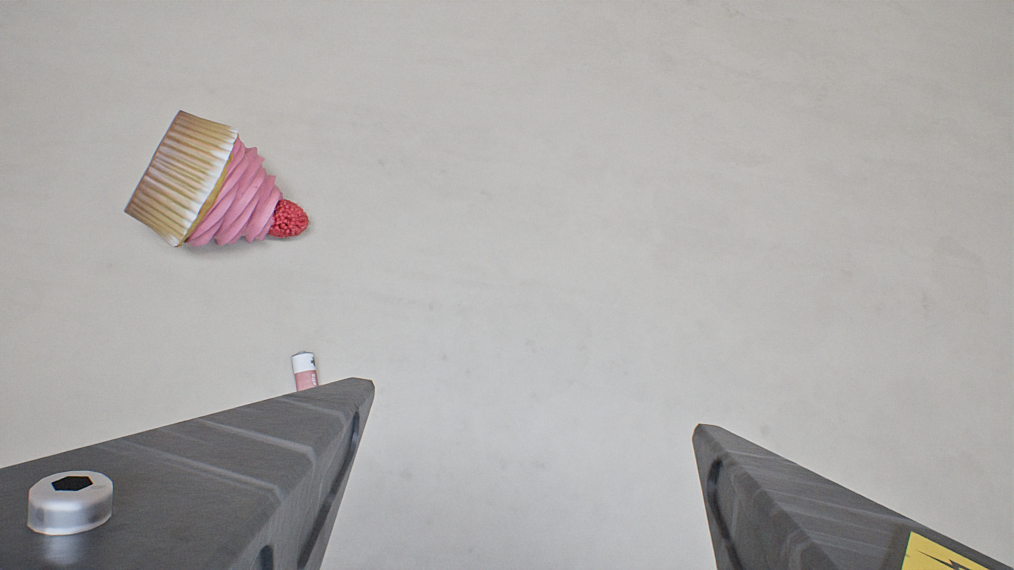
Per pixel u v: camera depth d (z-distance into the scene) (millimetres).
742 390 337
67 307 329
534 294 344
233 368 326
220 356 327
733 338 343
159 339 328
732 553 80
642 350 339
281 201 325
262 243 343
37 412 316
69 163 348
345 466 87
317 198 350
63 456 59
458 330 337
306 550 72
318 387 92
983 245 364
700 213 360
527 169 361
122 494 54
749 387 337
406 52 374
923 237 363
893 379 342
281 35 373
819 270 355
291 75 367
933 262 360
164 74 363
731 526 82
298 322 333
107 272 334
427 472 319
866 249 360
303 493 65
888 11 399
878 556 61
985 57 395
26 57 362
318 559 76
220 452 65
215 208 293
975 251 363
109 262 336
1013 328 353
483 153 362
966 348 349
